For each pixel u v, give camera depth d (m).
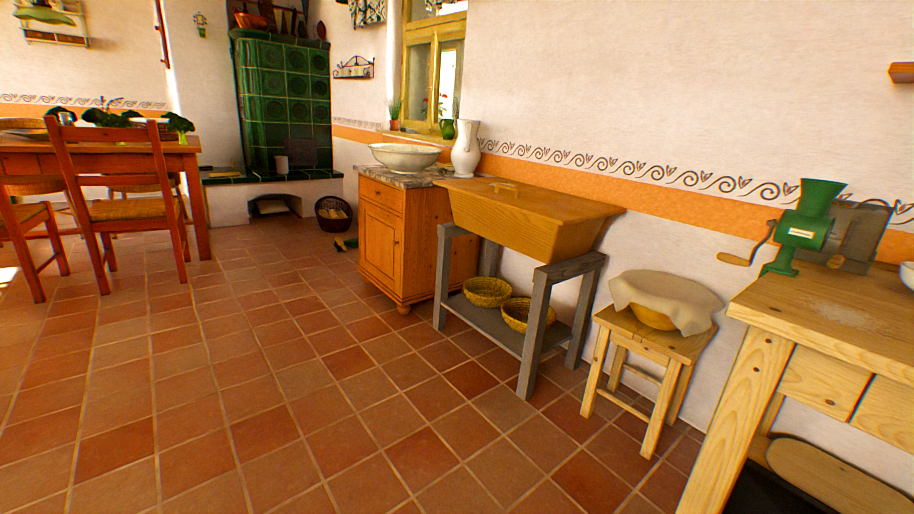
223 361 1.615
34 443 1.185
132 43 3.553
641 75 1.410
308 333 1.852
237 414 1.351
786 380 0.687
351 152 3.524
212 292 2.162
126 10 3.462
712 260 1.319
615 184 1.553
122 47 3.520
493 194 1.543
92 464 1.134
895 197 0.970
